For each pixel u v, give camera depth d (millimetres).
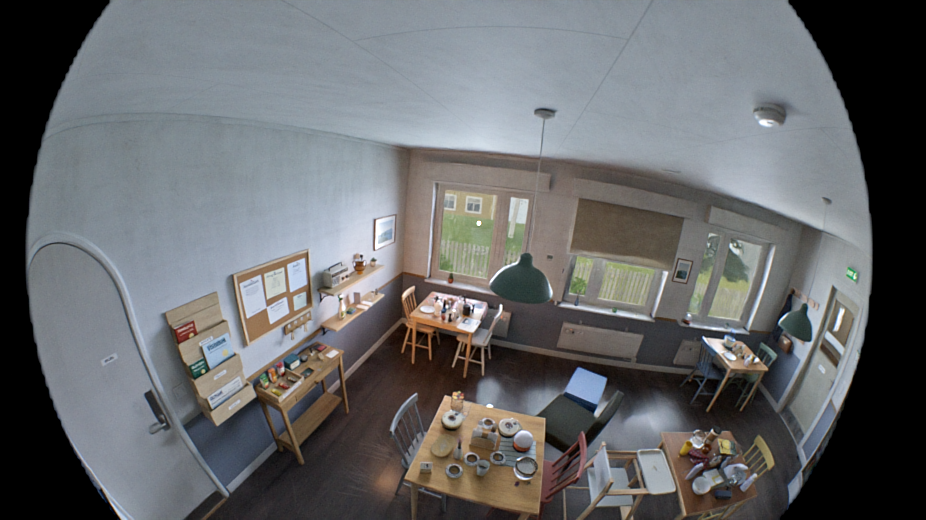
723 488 928
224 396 1374
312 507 1521
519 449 1567
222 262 1466
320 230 2370
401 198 3824
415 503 1464
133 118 713
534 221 3544
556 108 985
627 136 1184
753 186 1337
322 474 1841
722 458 1102
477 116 1339
